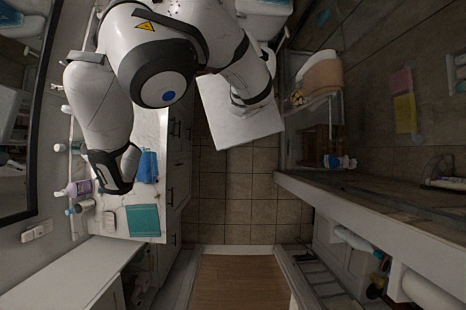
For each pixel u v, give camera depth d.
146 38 0.165
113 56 0.172
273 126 0.782
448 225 0.313
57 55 0.596
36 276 0.485
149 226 0.796
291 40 1.521
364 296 0.826
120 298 0.572
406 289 0.333
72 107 0.207
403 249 0.345
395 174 1.035
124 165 0.434
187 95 1.383
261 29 1.191
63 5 0.574
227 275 1.673
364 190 0.677
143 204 0.799
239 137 0.780
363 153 1.385
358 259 0.936
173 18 0.187
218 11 0.209
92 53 0.187
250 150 1.720
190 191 1.572
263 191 1.705
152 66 0.162
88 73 0.183
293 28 1.349
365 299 0.825
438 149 0.737
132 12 0.177
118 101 0.232
